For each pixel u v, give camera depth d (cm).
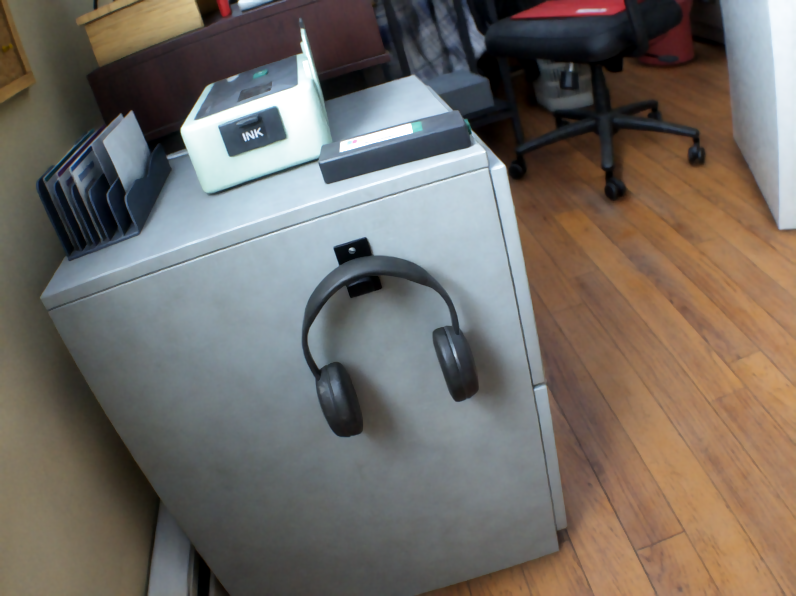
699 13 284.0
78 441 79.1
